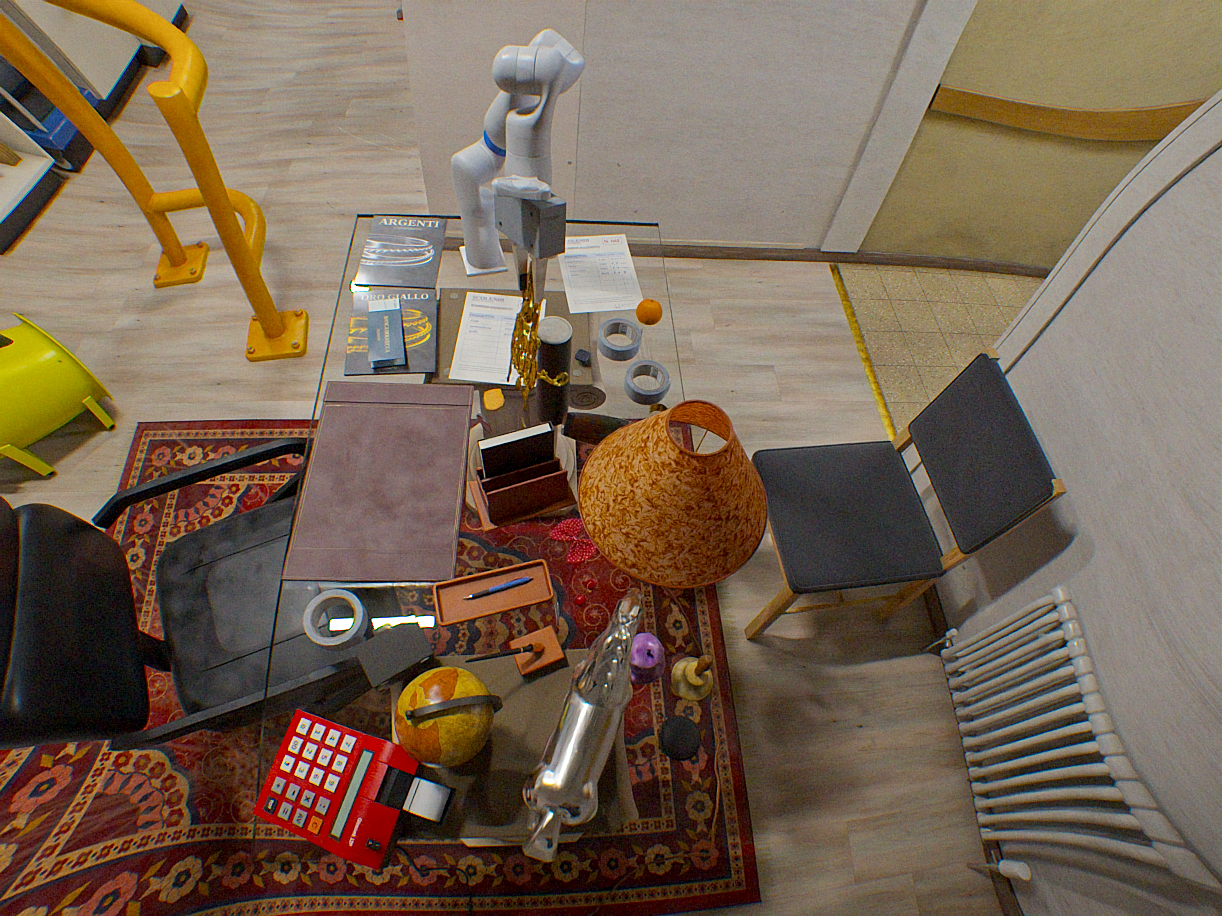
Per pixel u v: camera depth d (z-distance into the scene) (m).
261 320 2.365
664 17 2.065
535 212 1.011
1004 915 1.705
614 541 1.064
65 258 2.619
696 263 2.986
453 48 2.096
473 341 1.632
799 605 2.163
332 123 3.281
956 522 1.684
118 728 1.136
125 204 2.838
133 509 2.060
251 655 1.376
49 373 1.927
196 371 2.385
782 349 2.763
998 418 1.541
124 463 2.149
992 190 2.760
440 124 2.348
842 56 2.208
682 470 0.953
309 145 3.166
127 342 2.421
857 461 1.901
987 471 1.581
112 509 1.348
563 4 1.999
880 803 1.855
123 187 2.898
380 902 1.575
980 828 1.698
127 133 3.113
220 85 3.429
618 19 2.062
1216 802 1.219
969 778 1.905
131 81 3.336
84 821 1.602
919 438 1.822
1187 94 2.419
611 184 2.640
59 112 2.858
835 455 1.905
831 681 2.040
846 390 2.681
